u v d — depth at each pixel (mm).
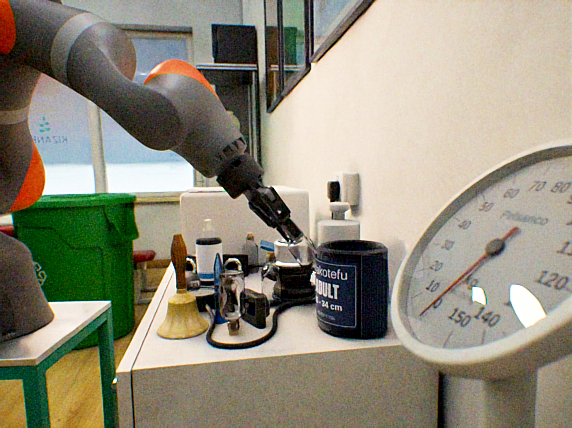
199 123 667
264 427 591
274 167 2397
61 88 4208
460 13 562
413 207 716
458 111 574
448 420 634
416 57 686
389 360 610
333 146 1184
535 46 435
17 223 2303
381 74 829
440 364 290
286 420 595
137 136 665
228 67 2519
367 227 940
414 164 706
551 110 417
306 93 1499
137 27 4159
